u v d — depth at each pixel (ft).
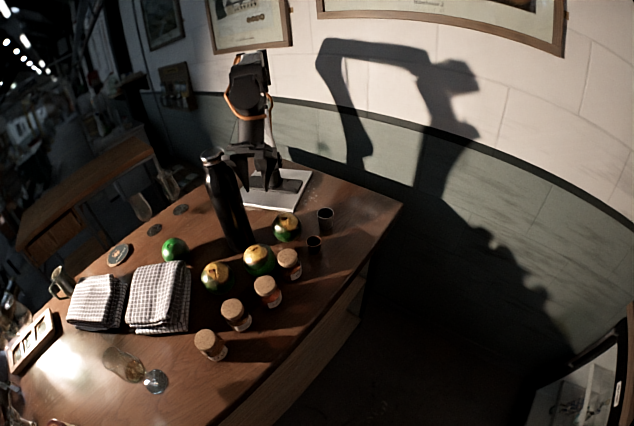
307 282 1.872
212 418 1.111
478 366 3.383
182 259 1.982
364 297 3.702
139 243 2.329
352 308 4.167
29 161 9.768
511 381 2.902
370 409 3.251
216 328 1.612
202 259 2.120
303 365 3.634
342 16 2.080
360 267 2.003
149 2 3.936
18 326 3.677
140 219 7.672
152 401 1.148
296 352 2.684
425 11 1.587
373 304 4.851
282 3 2.355
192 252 2.192
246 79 1.321
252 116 1.527
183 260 1.881
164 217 2.626
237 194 1.817
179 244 1.976
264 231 2.331
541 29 0.971
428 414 2.962
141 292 1.610
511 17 1.106
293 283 1.876
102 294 1.604
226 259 2.105
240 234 1.997
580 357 1.499
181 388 1.251
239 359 1.432
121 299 1.722
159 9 3.876
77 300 1.504
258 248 1.848
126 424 0.970
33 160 10.034
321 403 3.441
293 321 1.633
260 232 2.325
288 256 1.779
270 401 3.176
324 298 1.753
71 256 4.333
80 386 1.097
